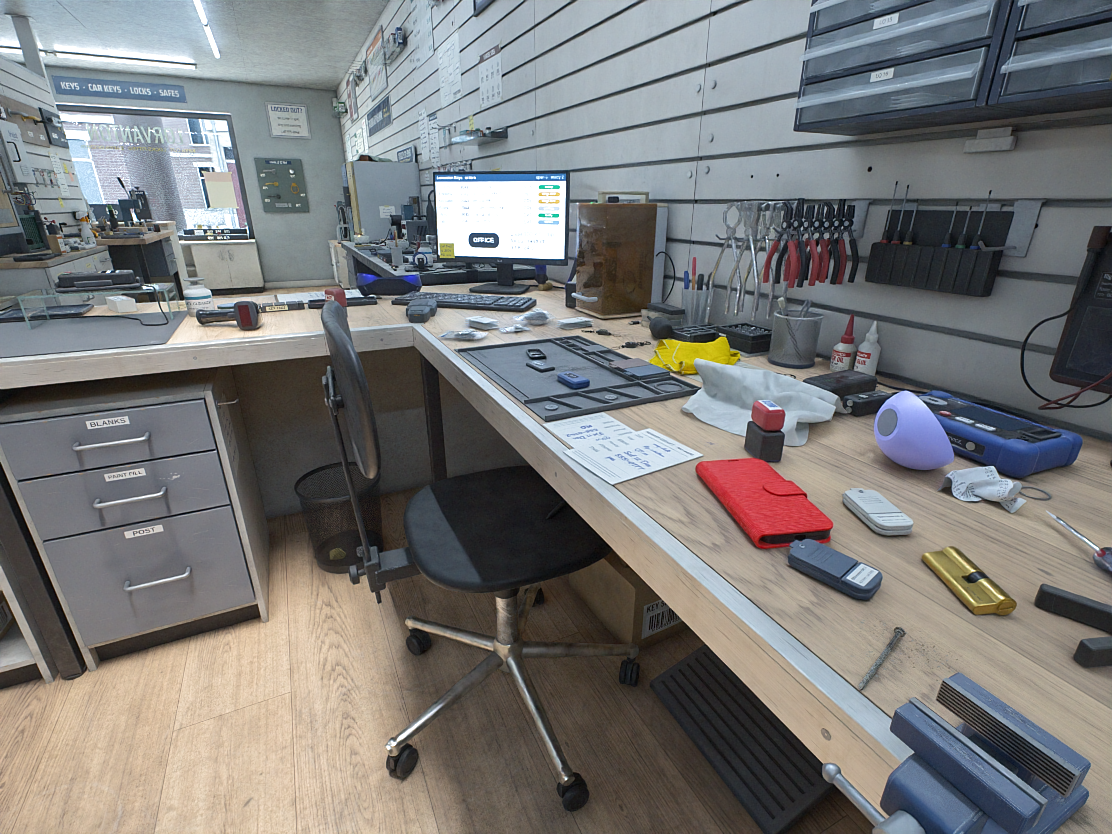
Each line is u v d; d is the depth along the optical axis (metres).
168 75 6.201
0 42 4.927
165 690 1.341
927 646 0.401
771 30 1.118
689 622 0.492
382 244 3.539
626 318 1.526
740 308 1.216
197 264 6.650
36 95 4.139
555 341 1.229
